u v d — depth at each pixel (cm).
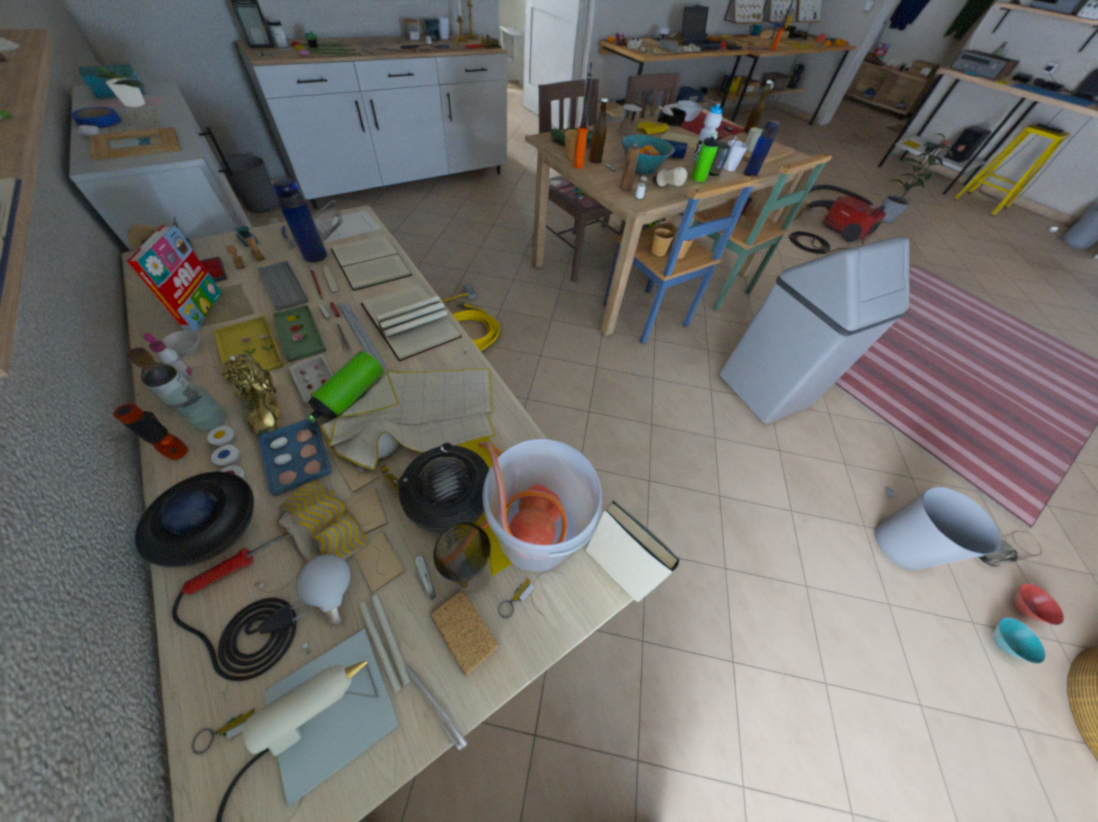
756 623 141.3
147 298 109.7
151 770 53.3
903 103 564.2
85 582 56.9
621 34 353.7
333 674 50.8
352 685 60.9
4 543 48.6
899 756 121.6
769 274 284.3
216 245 127.1
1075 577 162.5
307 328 107.5
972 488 184.9
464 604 67.2
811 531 164.9
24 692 43.2
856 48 458.4
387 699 60.3
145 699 57.5
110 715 51.3
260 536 73.9
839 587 151.7
